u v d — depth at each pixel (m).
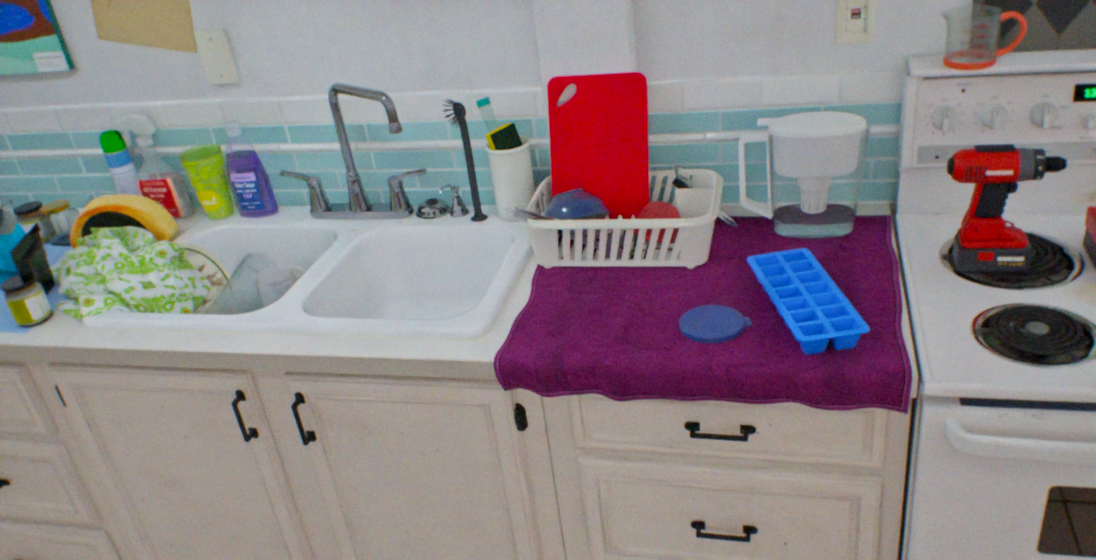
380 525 1.928
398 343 1.680
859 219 1.873
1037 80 1.691
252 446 1.886
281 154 2.221
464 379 1.677
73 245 2.182
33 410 1.983
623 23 1.827
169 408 1.891
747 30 1.828
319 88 2.116
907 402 1.427
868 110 1.844
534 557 1.863
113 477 2.041
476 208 2.052
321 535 2.008
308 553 2.030
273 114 2.168
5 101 2.345
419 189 2.182
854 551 1.652
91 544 2.193
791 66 1.844
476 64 1.996
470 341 1.655
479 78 2.011
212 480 1.977
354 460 1.846
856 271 1.697
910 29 1.759
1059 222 1.777
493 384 1.656
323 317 1.759
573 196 1.851
